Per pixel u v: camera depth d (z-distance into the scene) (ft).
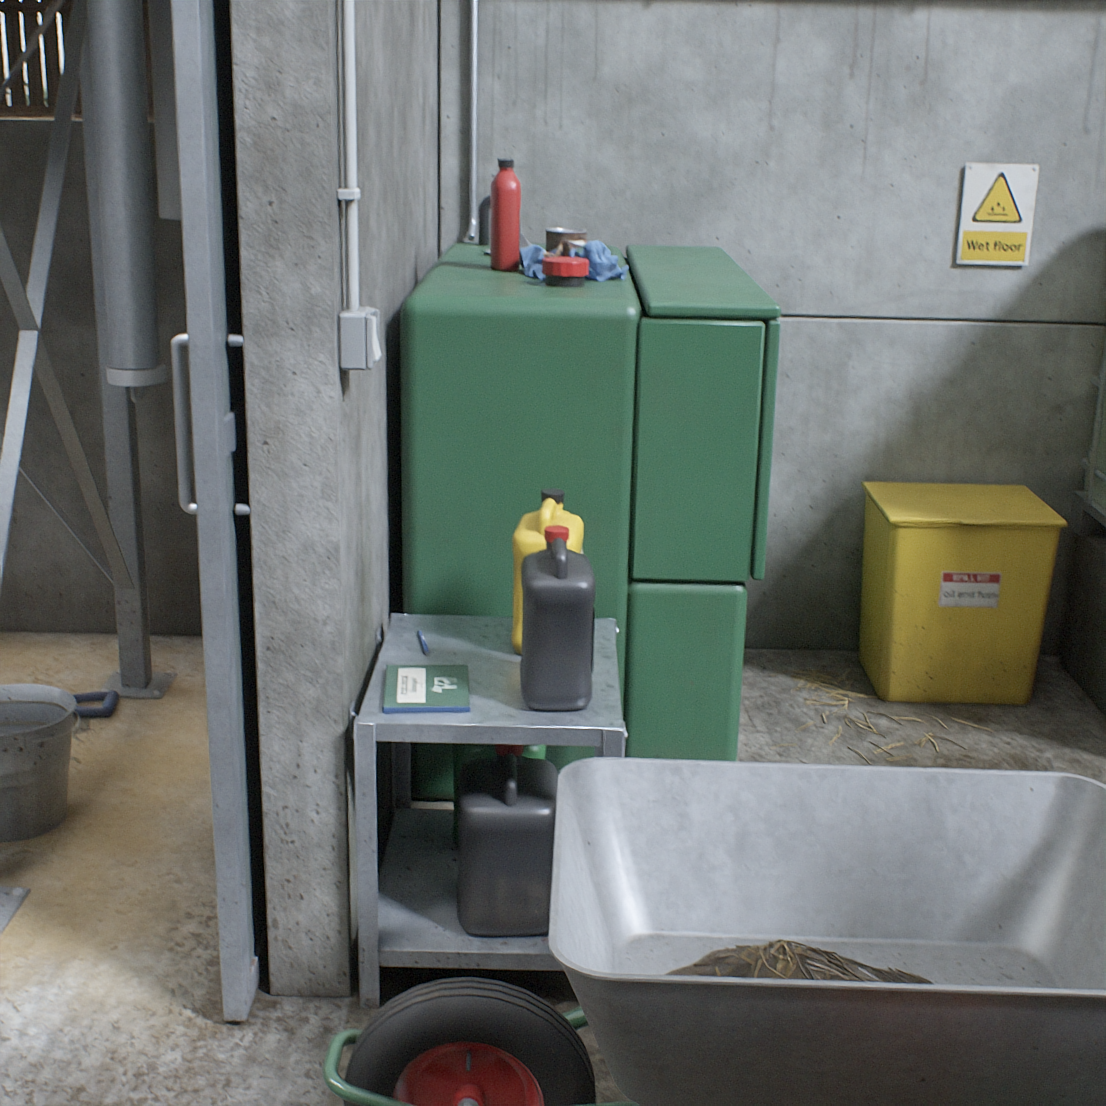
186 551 14.472
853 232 13.525
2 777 10.417
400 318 9.765
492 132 13.298
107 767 11.843
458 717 8.362
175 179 11.003
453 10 12.998
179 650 14.353
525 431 9.871
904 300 13.702
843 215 13.482
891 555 13.053
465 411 9.835
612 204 13.474
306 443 7.892
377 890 8.571
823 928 7.605
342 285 7.895
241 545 8.293
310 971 8.838
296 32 7.284
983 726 13.000
